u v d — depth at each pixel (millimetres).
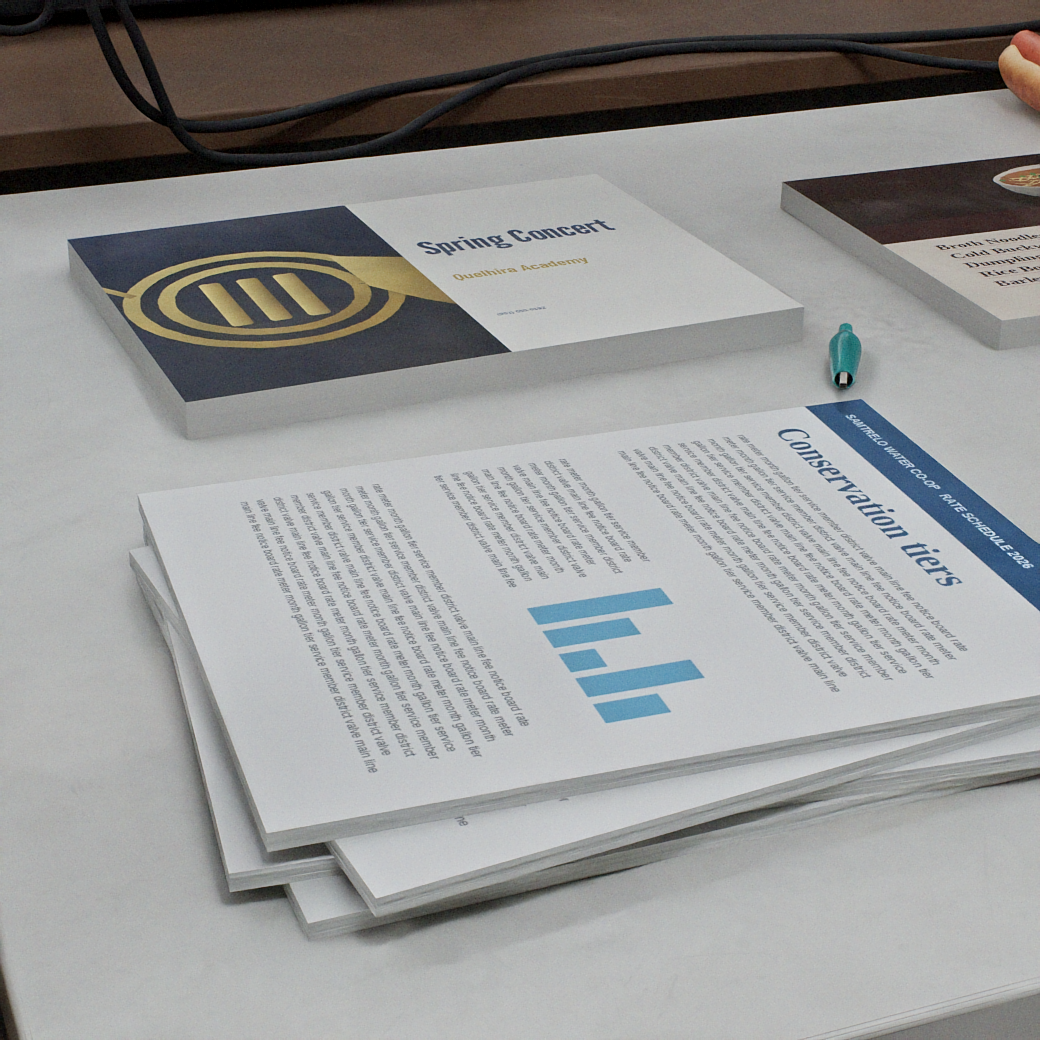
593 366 890
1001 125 1241
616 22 1481
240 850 559
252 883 553
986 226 1027
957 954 539
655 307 919
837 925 549
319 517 713
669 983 528
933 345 922
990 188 1083
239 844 561
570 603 658
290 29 1460
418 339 884
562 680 615
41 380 884
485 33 1451
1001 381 885
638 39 1435
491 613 652
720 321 906
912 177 1100
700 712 599
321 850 559
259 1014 517
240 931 547
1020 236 1013
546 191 1071
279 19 1487
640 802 569
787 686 612
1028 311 921
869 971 533
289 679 615
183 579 672
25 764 618
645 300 927
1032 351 916
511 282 948
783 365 901
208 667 622
